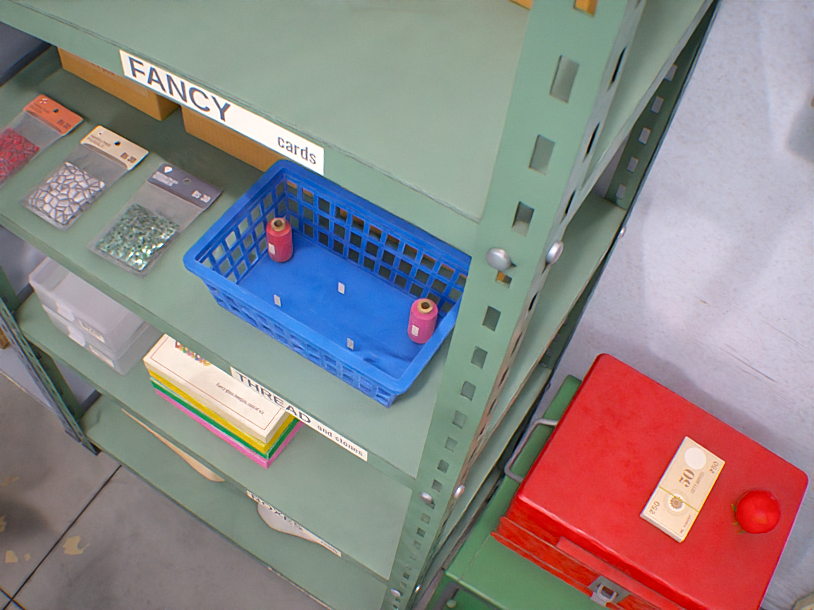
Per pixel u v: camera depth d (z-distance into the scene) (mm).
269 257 920
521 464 1269
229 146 980
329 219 890
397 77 509
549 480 1055
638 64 531
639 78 524
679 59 773
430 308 825
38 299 1375
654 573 998
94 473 1803
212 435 1270
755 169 847
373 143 479
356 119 489
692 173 910
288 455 1260
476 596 1182
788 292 950
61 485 1784
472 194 464
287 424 1202
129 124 1018
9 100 1039
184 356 1189
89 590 1674
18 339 1409
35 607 1646
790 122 771
